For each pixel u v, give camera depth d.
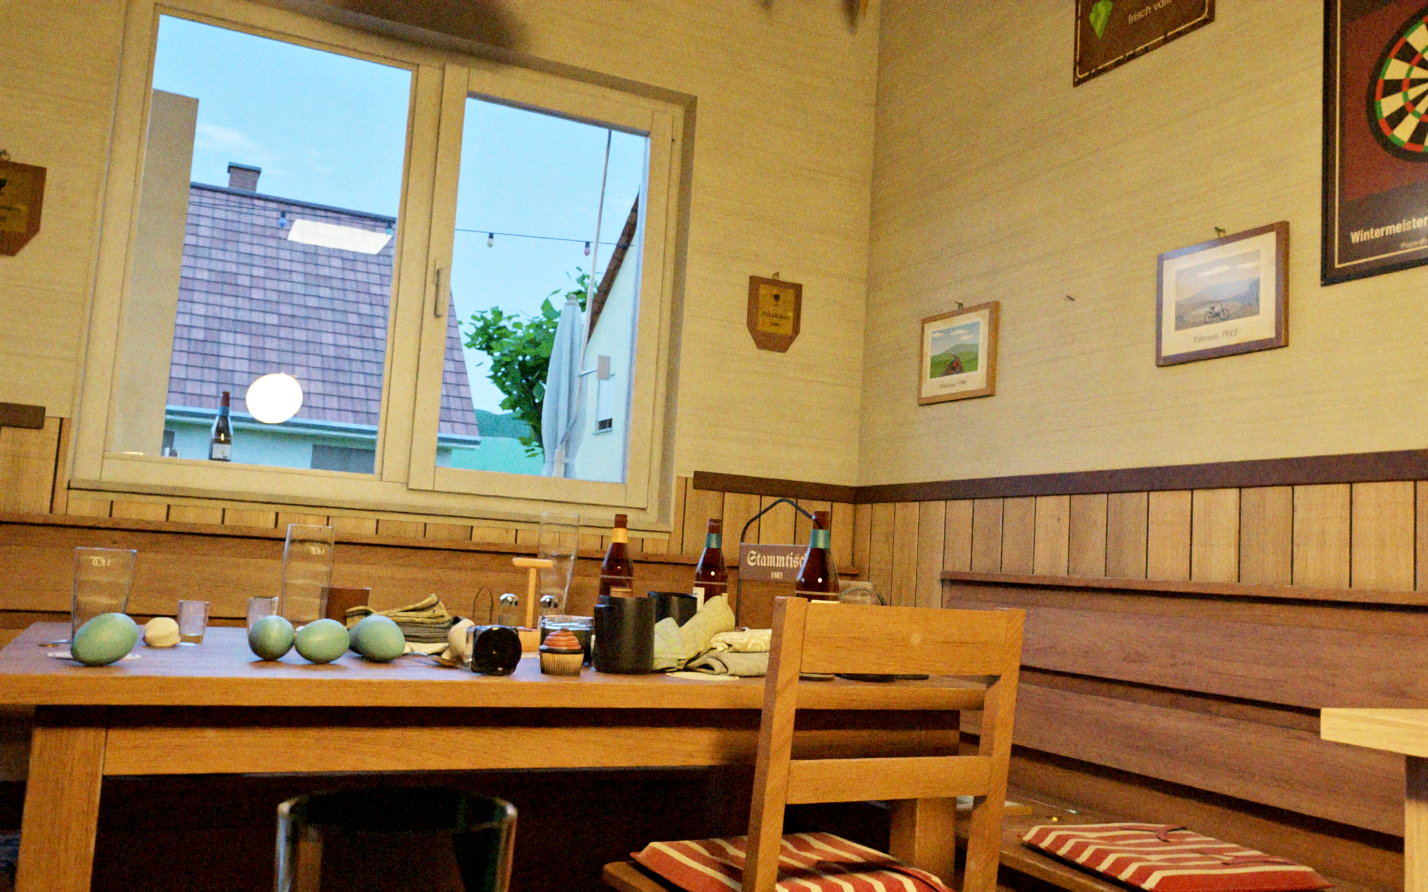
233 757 1.437
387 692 1.470
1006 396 2.860
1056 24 2.827
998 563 2.827
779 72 3.399
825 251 3.428
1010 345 2.865
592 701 1.583
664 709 1.680
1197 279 2.341
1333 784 1.929
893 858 1.753
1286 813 2.046
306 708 1.476
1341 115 2.098
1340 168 2.090
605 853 2.573
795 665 1.450
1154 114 2.513
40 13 2.599
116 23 2.663
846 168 3.477
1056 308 2.730
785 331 3.335
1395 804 1.832
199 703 1.378
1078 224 2.691
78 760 1.366
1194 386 2.345
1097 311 2.609
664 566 3.129
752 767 2.480
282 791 2.305
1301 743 1.997
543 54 3.091
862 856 1.752
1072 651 2.520
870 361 3.421
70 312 2.589
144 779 2.169
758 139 3.355
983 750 1.623
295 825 2.308
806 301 3.391
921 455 3.151
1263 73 2.268
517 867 2.489
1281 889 1.777
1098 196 2.641
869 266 3.476
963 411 3.006
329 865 2.330
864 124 3.513
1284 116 2.215
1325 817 1.929
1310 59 2.176
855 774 1.500
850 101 3.497
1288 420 2.144
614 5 3.190
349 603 1.990
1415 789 1.234
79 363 2.588
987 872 1.608
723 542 3.232
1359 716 1.244
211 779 2.216
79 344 2.593
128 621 1.440
